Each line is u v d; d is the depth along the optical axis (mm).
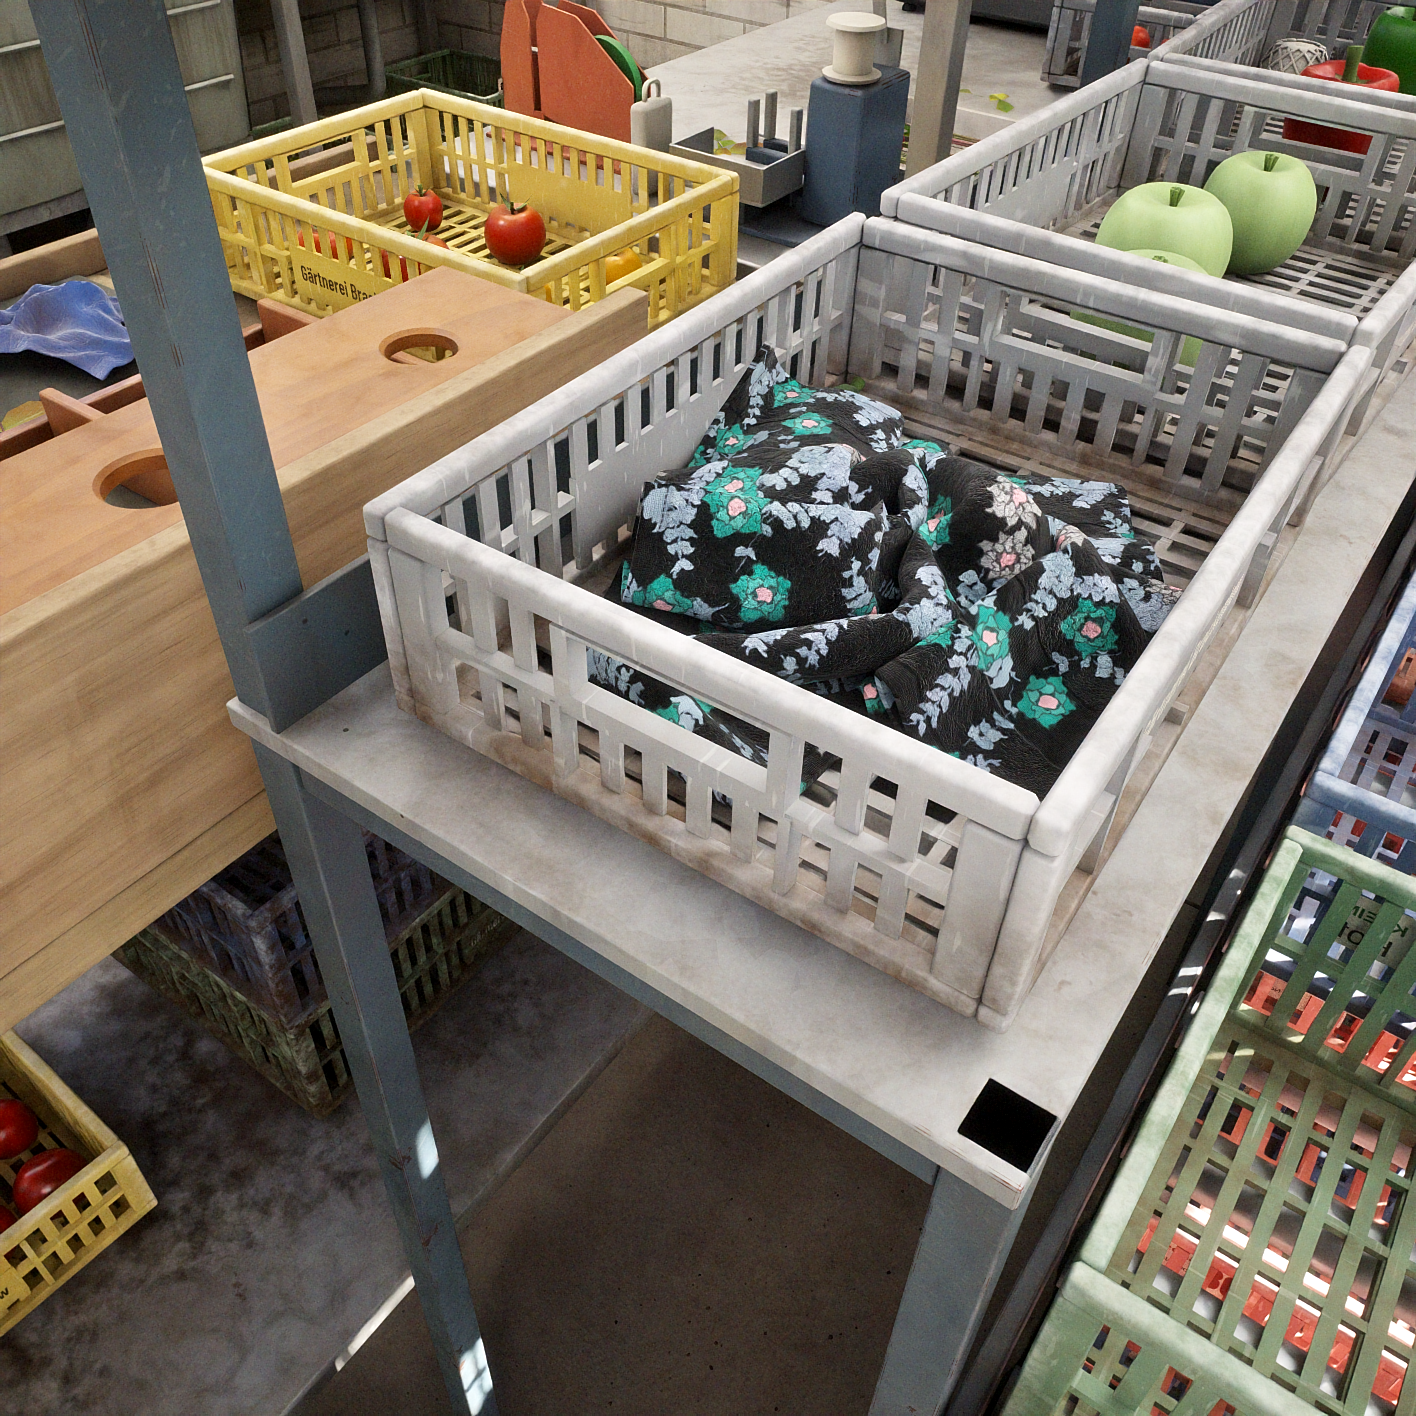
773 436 679
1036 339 770
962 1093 442
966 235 754
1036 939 414
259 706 576
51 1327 1124
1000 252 704
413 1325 1337
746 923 496
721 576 552
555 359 768
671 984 479
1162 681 431
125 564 580
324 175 1235
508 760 537
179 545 594
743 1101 1545
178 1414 1074
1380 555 1209
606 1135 1506
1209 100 1030
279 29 2603
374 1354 1314
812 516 549
